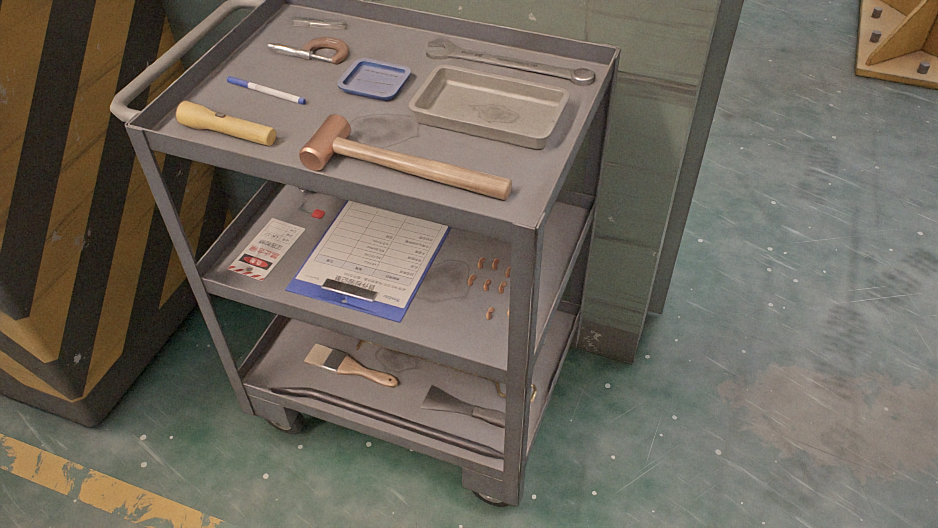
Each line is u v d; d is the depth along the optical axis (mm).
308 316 1319
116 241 1704
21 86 1375
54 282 1565
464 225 1021
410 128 1175
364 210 1517
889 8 3014
